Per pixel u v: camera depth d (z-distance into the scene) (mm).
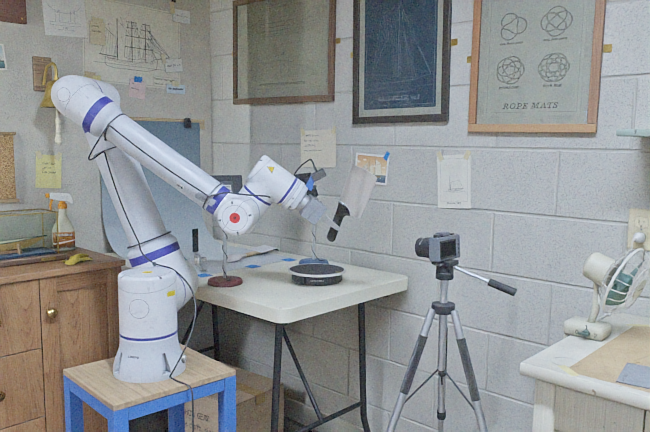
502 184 1991
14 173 2351
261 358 2893
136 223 1864
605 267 1473
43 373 2072
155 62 2752
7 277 1944
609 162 1761
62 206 2375
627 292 1490
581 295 1847
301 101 2548
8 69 2312
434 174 2162
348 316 2496
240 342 2991
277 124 2684
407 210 2253
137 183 1870
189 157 2898
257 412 2448
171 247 1891
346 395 2545
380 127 2306
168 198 2834
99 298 2198
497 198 2007
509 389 2035
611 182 1762
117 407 1545
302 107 2573
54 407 2107
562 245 1874
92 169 2588
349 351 2513
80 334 2159
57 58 2440
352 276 2232
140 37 2688
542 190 1902
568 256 1864
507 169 1975
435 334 2216
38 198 2437
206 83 2961
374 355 2423
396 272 2312
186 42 2860
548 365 1333
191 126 2892
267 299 1896
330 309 1933
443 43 2073
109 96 1857
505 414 2053
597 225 1798
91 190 2593
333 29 2400
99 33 2550
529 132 1902
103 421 2254
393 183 2286
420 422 2295
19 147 2367
